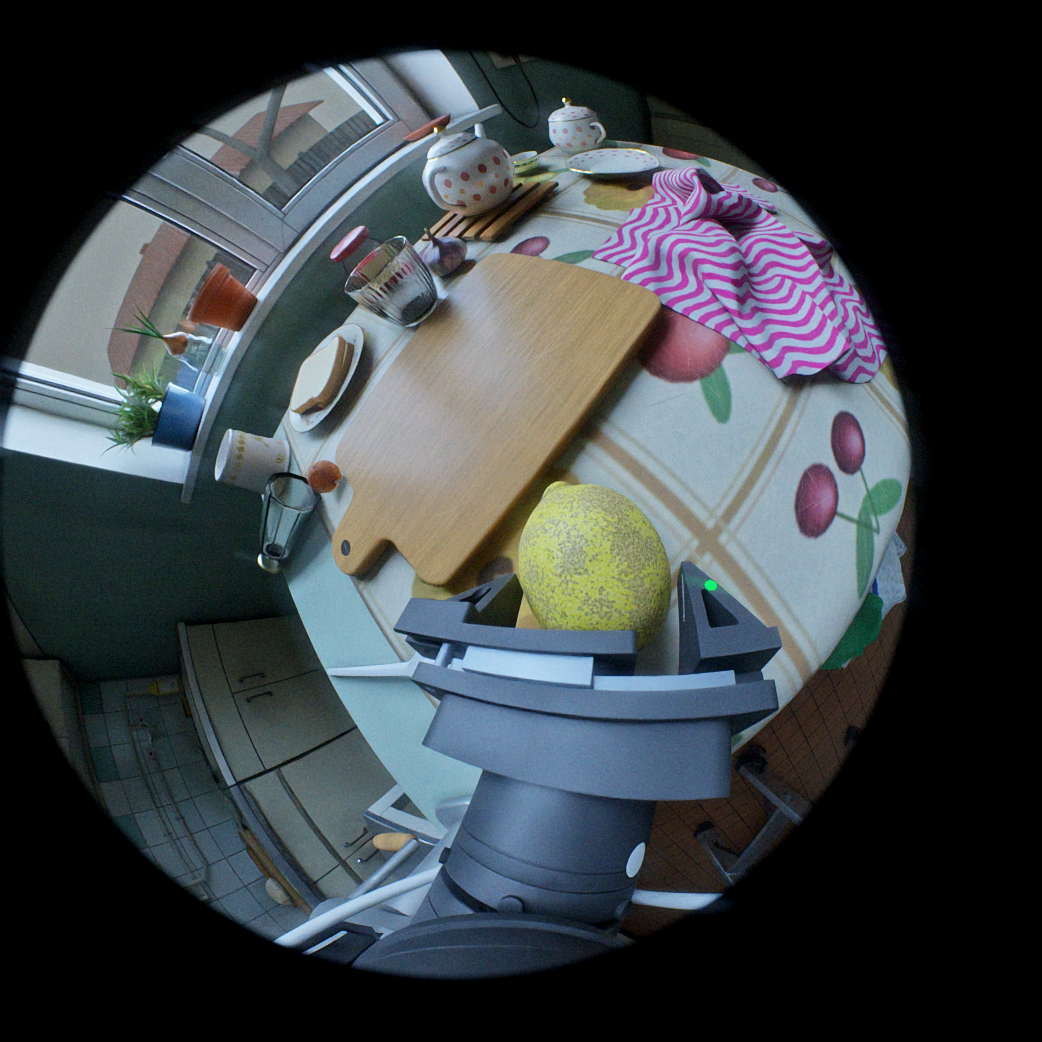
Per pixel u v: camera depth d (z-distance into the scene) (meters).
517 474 0.171
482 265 0.209
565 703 0.052
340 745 0.758
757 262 0.079
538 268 0.178
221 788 0.481
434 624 0.093
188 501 0.444
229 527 0.608
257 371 0.414
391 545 0.236
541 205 0.201
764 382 0.099
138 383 0.258
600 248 0.163
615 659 0.058
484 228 0.225
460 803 0.160
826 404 0.067
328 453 0.305
